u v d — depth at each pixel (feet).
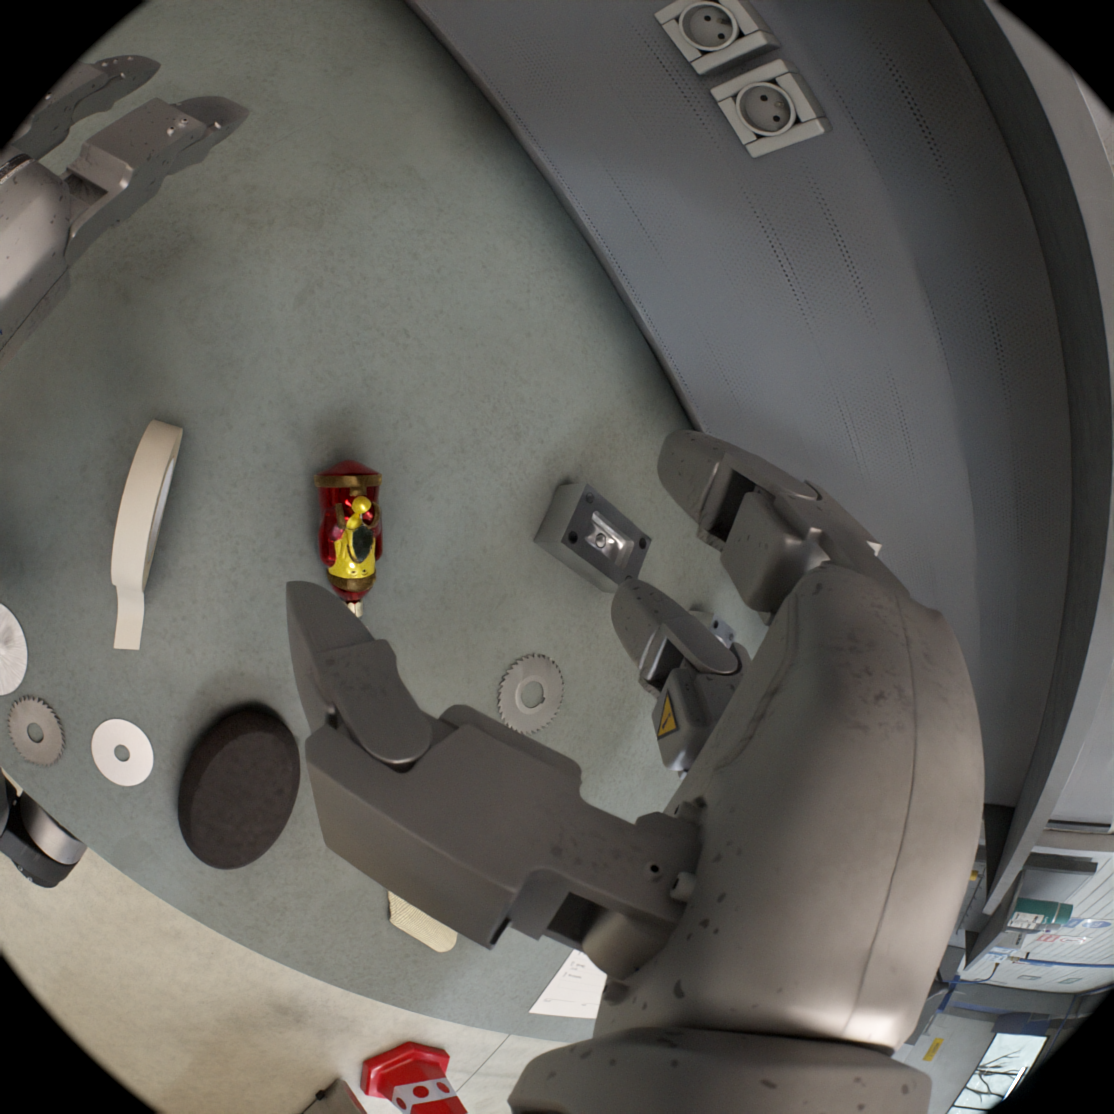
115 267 0.765
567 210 1.714
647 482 1.911
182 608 0.952
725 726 0.306
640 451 1.886
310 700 0.267
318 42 0.962
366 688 0.257
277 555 1.104
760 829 0.176
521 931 0.234
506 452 1.517
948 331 1.236
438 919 0.229
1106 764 1.570
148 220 0.795
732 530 0.425
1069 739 0.881
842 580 0.267
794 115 0.857
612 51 1.029
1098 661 0.709
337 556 1.106
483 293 1.446
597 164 1.377
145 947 2.396
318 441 1.162
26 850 0.778
